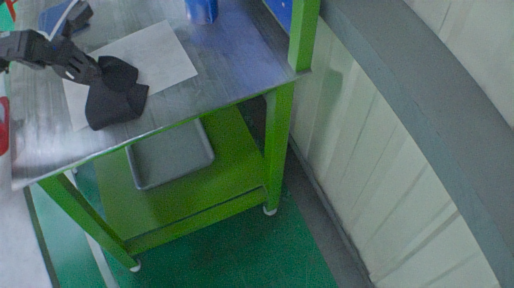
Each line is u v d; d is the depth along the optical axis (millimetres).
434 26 633
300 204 1523
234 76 796
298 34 713
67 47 615
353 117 1081
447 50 596
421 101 534
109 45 858
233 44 848
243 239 1448
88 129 729
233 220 1490
